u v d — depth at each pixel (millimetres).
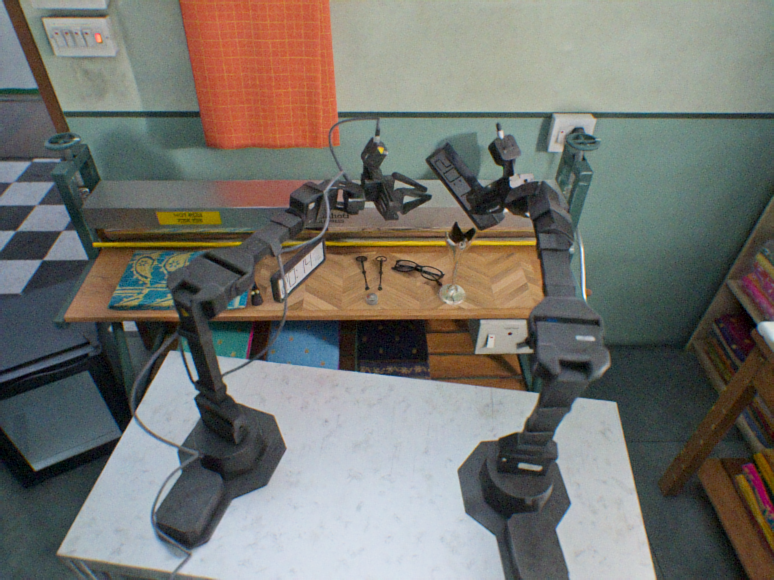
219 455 1015
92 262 1465
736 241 2021
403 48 1526
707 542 1760
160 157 1731
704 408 2150
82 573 1016
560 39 1521
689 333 2356
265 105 1462
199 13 1305
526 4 1458
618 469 1095
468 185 1110
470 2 1451
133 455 1103
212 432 1052
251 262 878
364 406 1200
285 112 1480
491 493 1001
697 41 1534
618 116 1678
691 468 1749
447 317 1321
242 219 1414
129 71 1549
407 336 1870
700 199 1892
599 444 1137
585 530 1002
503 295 1363
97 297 1338
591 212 1916
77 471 1913
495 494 994
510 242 1468
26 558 1694
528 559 911
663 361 2328
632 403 2164
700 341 2312
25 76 2180
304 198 973
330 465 1093
